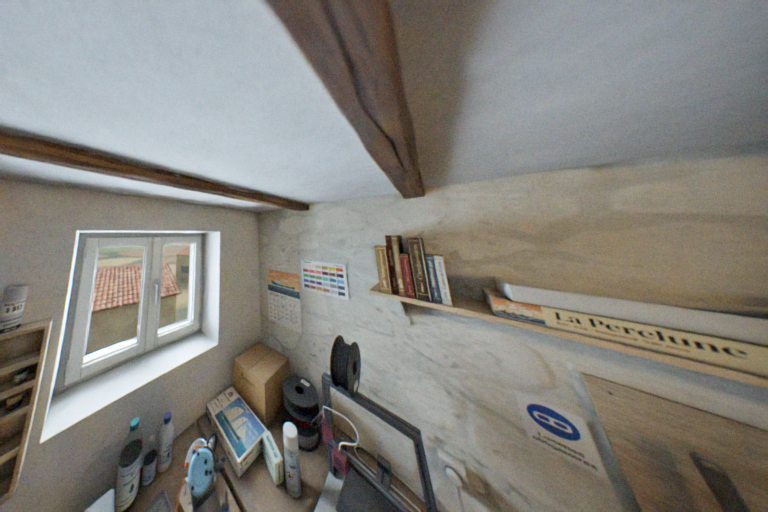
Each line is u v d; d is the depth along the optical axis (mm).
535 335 636
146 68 232
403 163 452
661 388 529
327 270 1133
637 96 313
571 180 616
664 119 379
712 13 209
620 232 566
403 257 739
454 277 761
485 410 694
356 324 998
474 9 182
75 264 946
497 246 696
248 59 220
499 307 574
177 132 372
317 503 717
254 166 556
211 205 1274
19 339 660
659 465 523
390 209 932
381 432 896
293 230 1347
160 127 355
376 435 909
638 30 216
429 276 686
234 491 793
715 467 472
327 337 1105
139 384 900
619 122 379
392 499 640
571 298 507
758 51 257
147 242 1170
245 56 217
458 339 743
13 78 252
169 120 334
